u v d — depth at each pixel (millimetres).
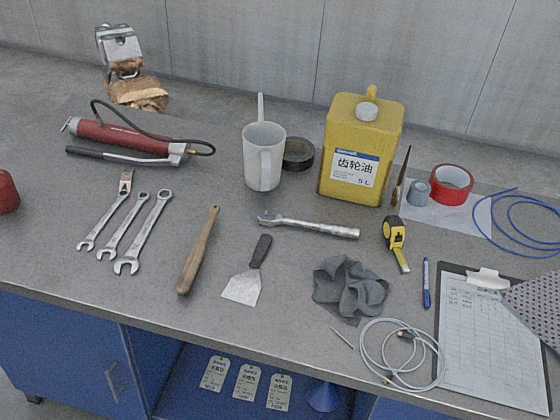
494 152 2991
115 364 1300
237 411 1576
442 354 1022
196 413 1562
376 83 2975
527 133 2937
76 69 3351
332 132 1207
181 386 1622
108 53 2516
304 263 1179
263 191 1349
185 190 1332
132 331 1247
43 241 1173
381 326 1068
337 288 1125
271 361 1015
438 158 2911
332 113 1204
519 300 1134
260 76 3147
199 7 2946
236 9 2895
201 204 1298
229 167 1413
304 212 1302
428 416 1078
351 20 2765
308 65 3012
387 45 2806
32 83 3192
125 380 1368
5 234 1181
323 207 1321
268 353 1004
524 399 966
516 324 1090
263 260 1177
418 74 2871
